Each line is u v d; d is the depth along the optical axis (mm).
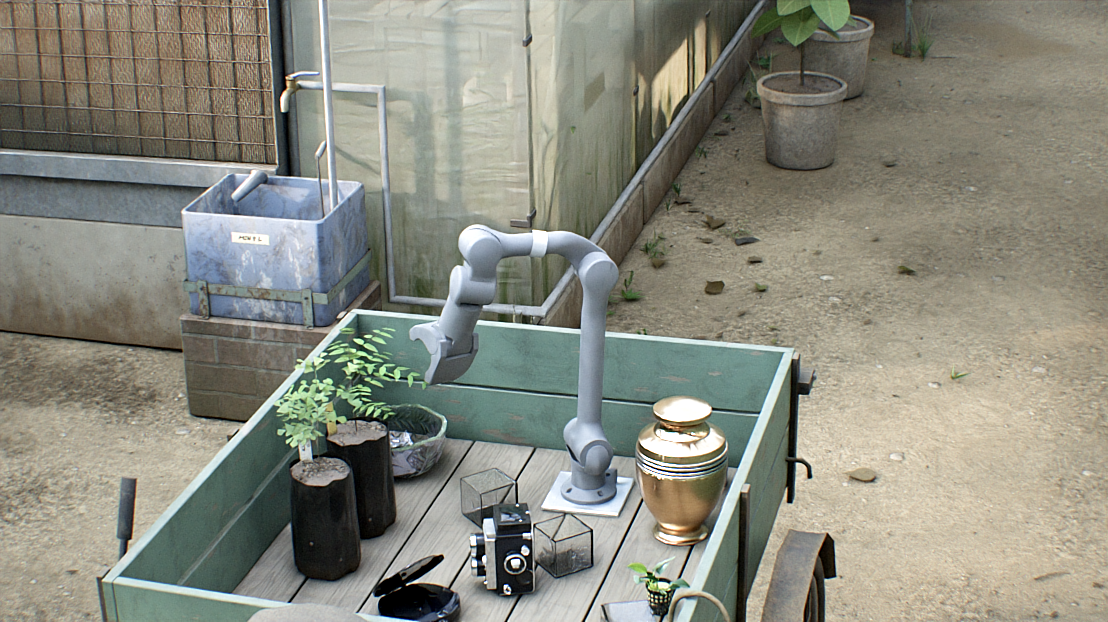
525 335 3836
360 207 5375
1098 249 6488
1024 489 4914
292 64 5426
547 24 5431
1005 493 4898
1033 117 7907
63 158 5652
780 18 7201
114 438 5303
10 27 5565
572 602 3358
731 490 3184
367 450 3512
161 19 5428
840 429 5274
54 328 5937
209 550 3295
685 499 3463
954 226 6714
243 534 3430
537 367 3855
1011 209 6875
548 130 5533
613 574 3445
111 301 5840
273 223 5142
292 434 3299
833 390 5509
